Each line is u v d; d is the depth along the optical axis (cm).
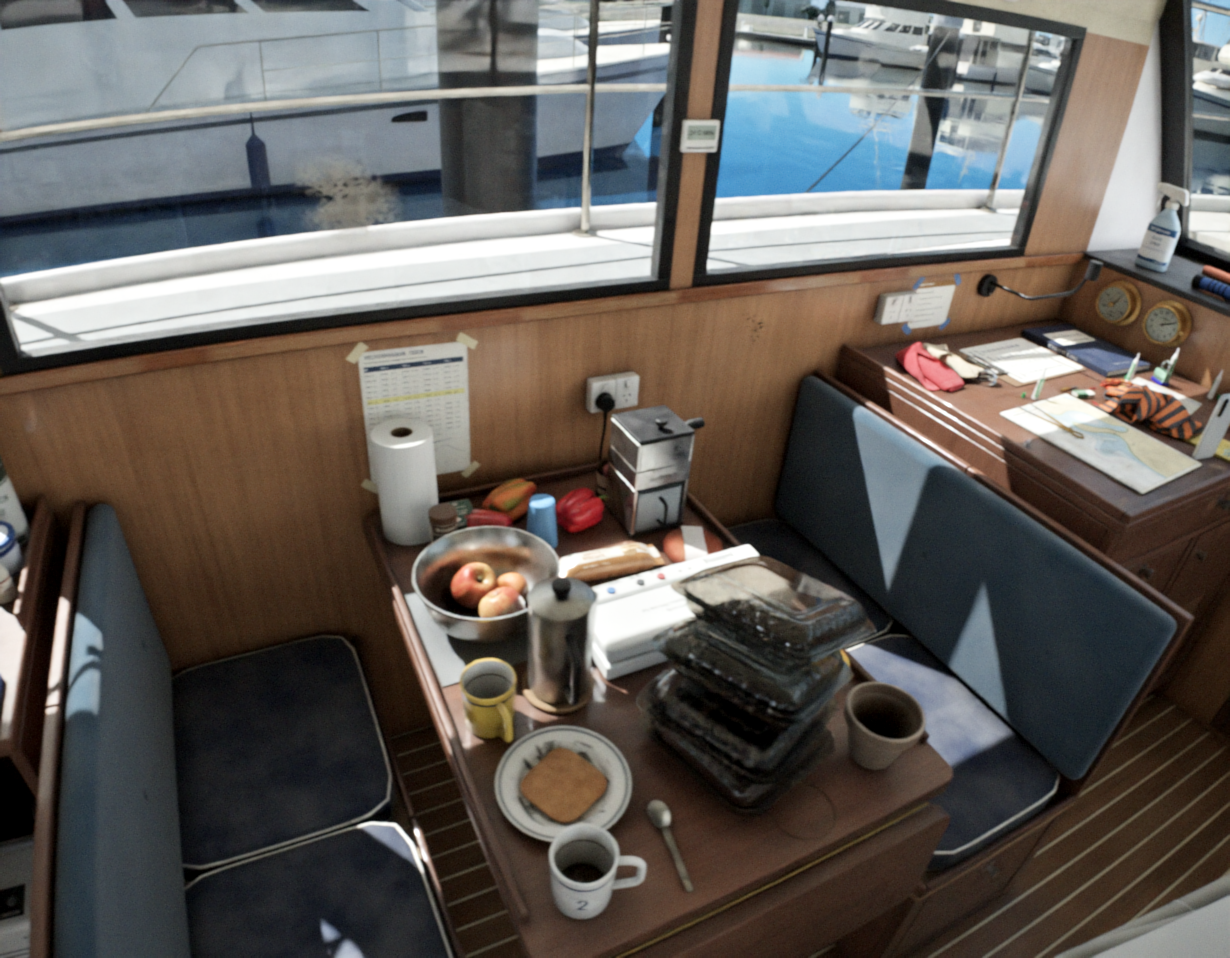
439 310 143.6
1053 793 151.3
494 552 139.5
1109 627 130.2
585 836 93.2
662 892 94.4
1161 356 206.8
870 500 180.6
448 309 144.3
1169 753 204.6
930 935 156.2
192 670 157.0
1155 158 216.3
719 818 103.8
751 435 199.5
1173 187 201.1
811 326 188.8
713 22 137.7
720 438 195.0
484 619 117.8
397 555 147.3
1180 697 218.8
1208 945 74.4
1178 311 197.2
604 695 121.1
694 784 108.3
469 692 114.7
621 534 157.1
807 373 196.7
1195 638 209.2
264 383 136.3
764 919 96.8
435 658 125.2
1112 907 165.5
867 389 191.6
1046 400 179.2
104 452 129.2
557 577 115.2
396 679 188.5
